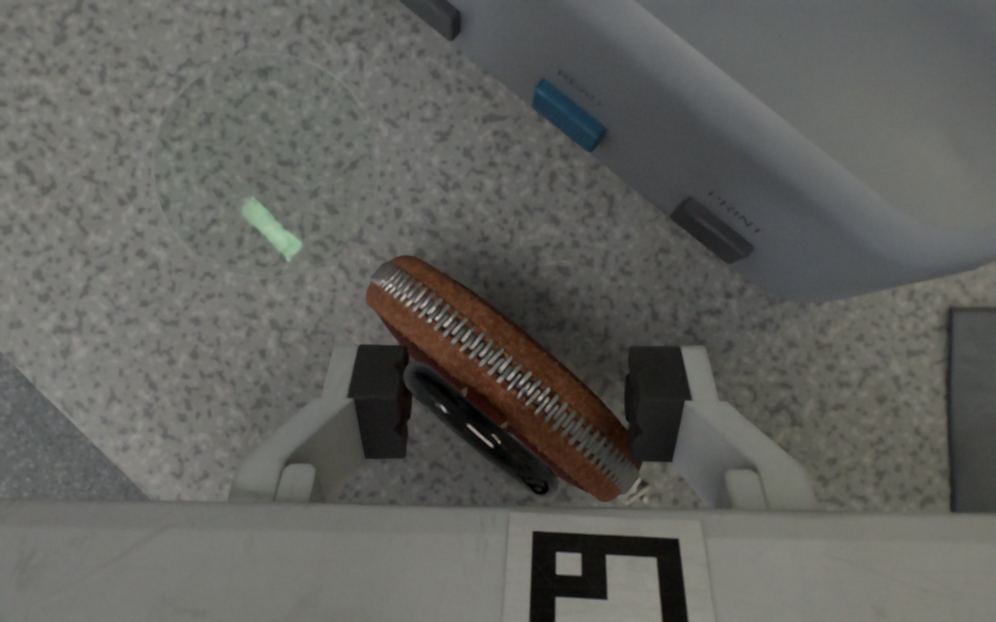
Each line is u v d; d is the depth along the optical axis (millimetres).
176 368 249
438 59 254
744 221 204
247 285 250
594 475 167
